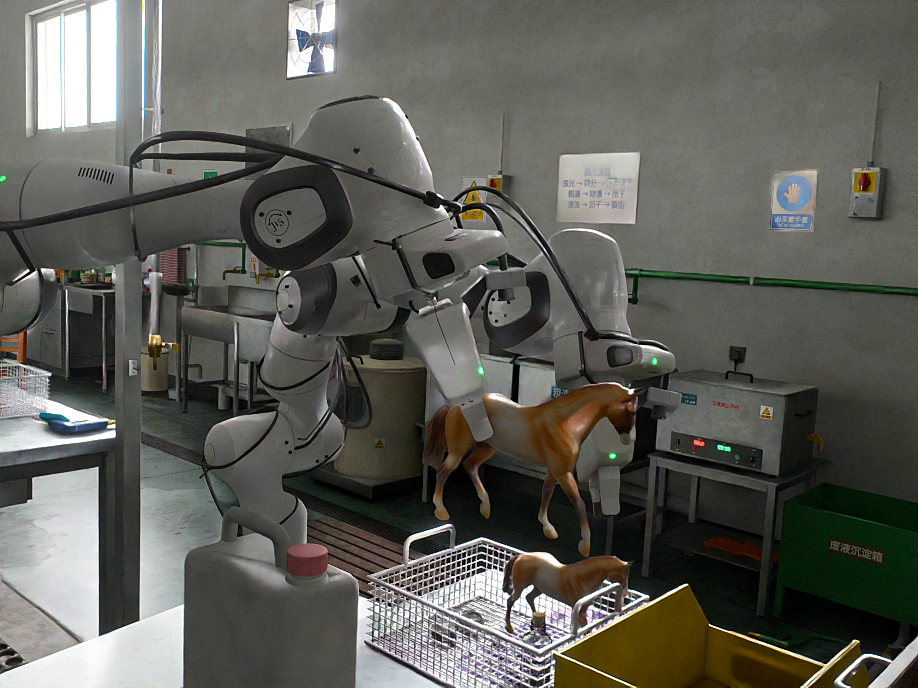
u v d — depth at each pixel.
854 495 3.586
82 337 7.972
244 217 0.779
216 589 0.901
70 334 7.888
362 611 1.626
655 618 1.053
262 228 0.770
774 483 3.337
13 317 0.922
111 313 7.563
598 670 0.967
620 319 0.953
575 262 0.960
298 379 1.404
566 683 0.897
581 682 0.884
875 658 0.896
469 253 0.723
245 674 0.872
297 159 0.767
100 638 1.472
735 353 4.034
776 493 3.355
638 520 4.030
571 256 0.965
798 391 3.432
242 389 6.734
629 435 0.761
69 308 7.737
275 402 6.220
